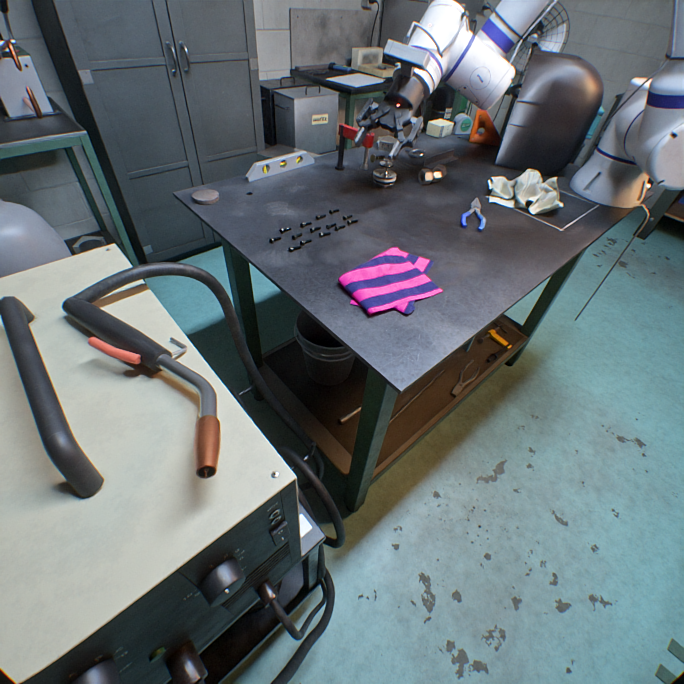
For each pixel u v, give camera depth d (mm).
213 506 319
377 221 847
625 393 1635
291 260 713
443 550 1133
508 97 3590
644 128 794
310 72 2201
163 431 366
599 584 1090
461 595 1050
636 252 2567
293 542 480
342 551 1113
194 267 542
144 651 345
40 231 614
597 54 2941
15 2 1359
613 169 975
